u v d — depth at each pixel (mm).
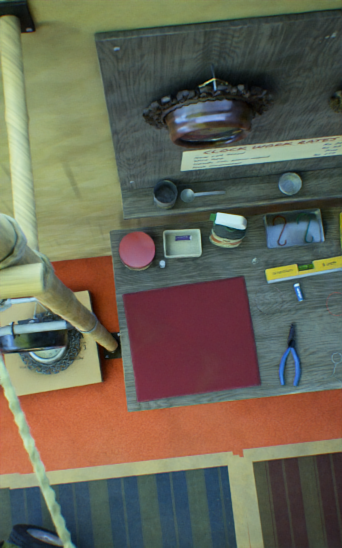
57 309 1198
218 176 1876
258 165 1816
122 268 2138
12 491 2787
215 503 2787
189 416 2831
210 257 2145
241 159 1747
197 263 2142
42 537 2656
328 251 2149
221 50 1148
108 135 1518
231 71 1232
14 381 2750
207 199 1905
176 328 2113
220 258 2144
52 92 1270
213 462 2807
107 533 2769
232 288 2130
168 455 2810
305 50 1182
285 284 2135
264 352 2108
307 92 1365
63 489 2790
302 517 2782
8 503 2781
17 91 974
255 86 1308
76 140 1527
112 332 2872
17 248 727
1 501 2782
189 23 1077
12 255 727
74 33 1069
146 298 2124
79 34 1073
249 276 2138
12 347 1894
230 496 2791
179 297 2126
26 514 2776
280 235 2147
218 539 2769
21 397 2836
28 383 2749
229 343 2109
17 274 726
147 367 2098
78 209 2113
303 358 2107
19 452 2808
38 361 2712
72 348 2739
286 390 2094
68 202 2022
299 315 2123
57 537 2705
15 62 979
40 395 2838
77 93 1286
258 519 2780
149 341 2108
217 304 2124
